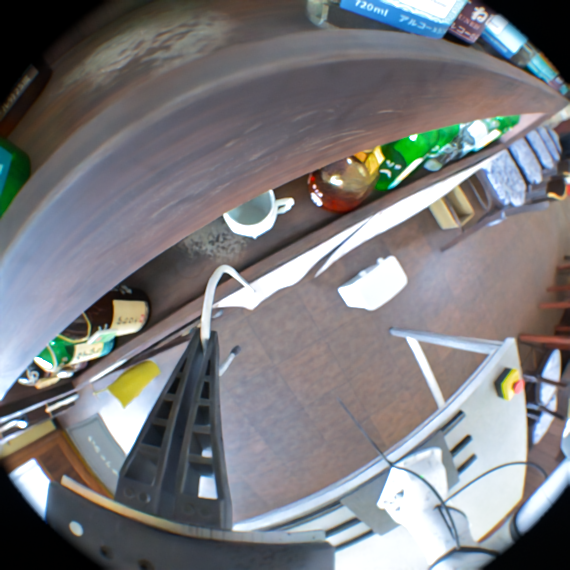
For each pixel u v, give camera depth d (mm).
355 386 1328
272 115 63
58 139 60
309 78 52
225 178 85
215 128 56
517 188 816
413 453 429
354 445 1297
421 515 294
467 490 458
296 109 65
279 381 1295
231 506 68
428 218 1458
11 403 153
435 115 108
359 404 1321
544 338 1154
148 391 1219
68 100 62
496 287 1481
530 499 117
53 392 275
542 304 1466
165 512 52
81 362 341
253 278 398
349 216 419
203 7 74
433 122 119
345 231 439
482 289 1463
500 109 126
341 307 1357
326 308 1349
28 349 80
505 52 71
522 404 498
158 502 51
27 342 75
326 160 116
